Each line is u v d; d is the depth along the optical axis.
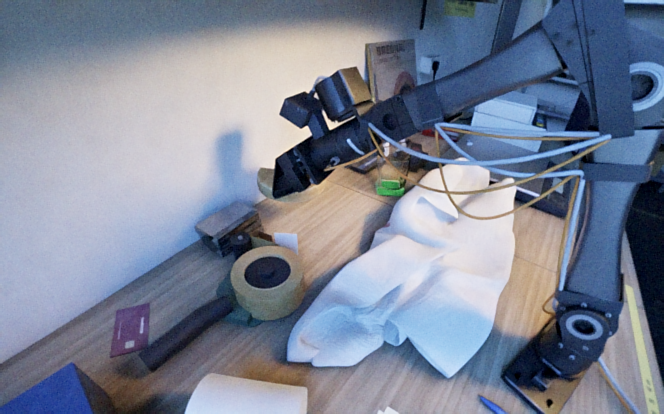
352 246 0.585
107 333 0.406
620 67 0.201
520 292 0.491
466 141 0.900
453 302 0.419
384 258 0.476
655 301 1.514
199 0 0.419
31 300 0.372
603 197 0.255
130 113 0.405
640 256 1.825
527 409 0.335
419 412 0.338
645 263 1.769
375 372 0.382
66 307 0.415
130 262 0.487
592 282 0.291
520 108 0.937
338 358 0.387
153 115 0.435
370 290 0.442
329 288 0.463
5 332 0.357
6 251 0.332
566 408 0.333
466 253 0.538
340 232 0.618
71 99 0.337
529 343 0.411
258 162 0.664
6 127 0.295
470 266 0.515
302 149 0.483
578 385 0.356
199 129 0.512
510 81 0.271
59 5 0.294
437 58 1.204
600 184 0.253
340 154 0.469
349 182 0.781
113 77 0.368
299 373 0.379
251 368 0.381
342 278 0.466
